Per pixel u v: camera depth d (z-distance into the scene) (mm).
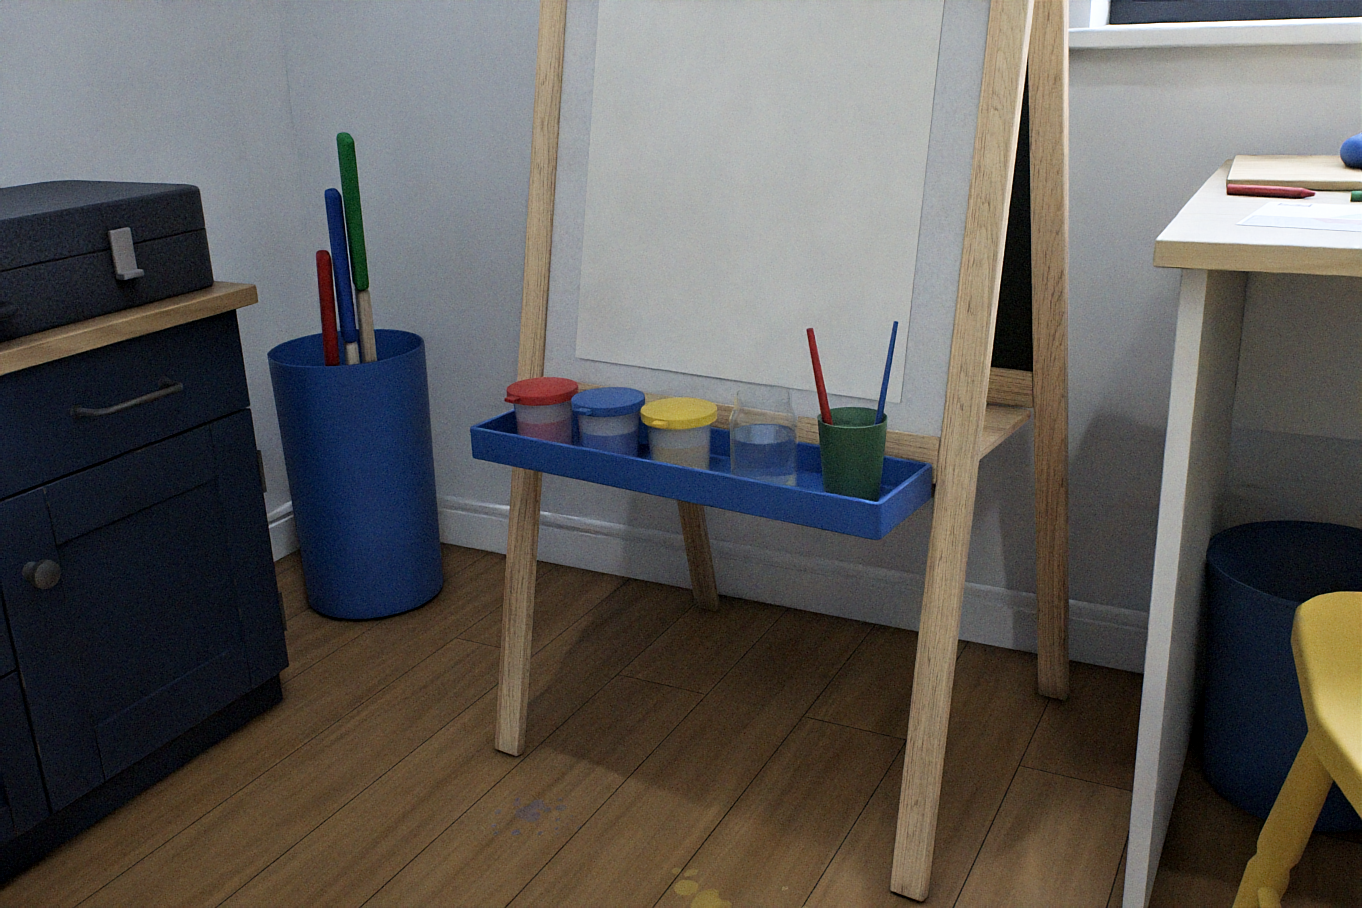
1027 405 1614
